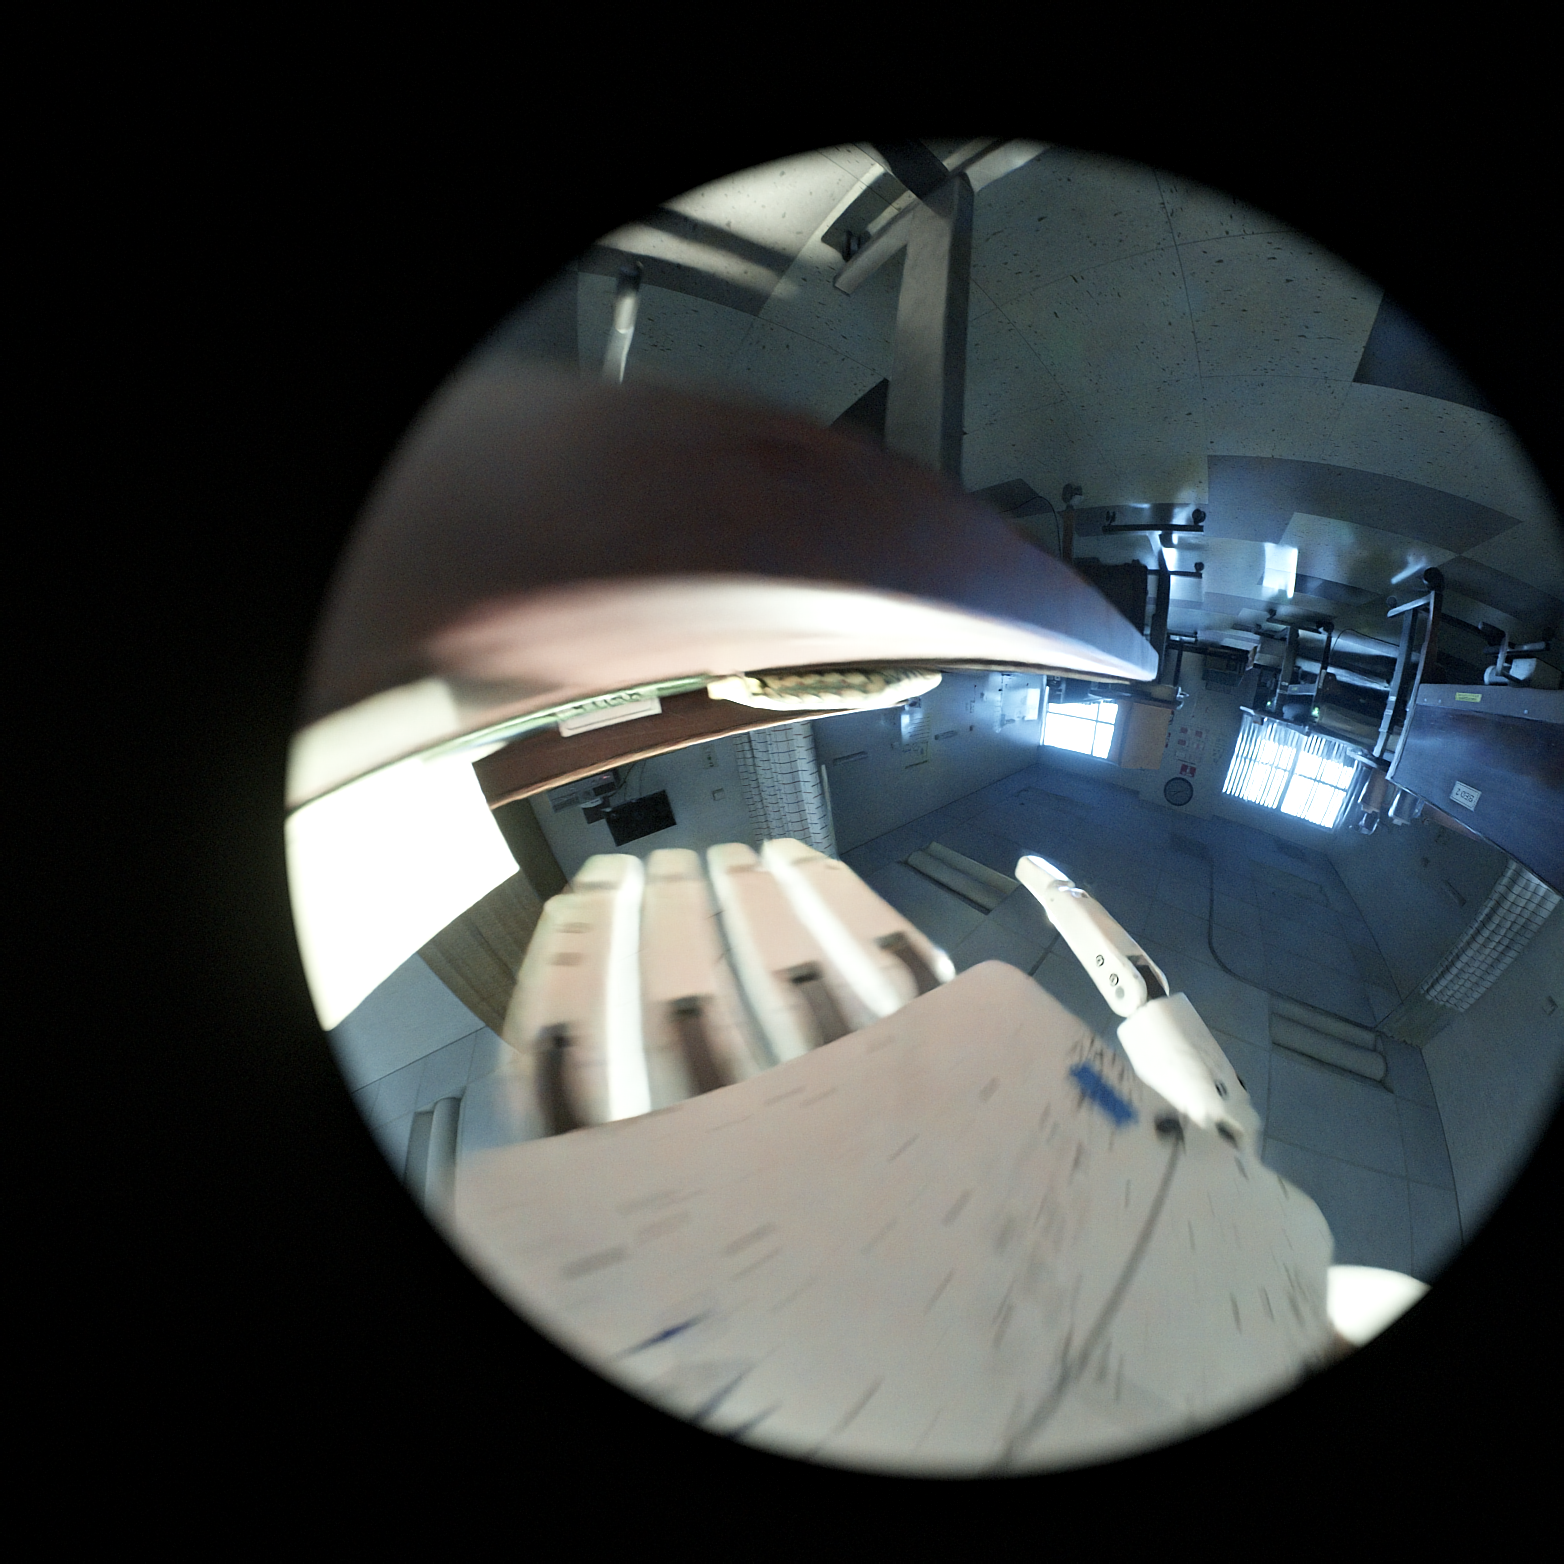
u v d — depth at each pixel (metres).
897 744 3.460
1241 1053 1.287
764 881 0.072
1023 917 2.601
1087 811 4.613
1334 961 1.690
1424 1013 0.721
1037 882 0.125
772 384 0.294
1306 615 1.197
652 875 0.060
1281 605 1.234
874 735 3.233
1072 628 0.060
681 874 0.064
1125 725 1.436
